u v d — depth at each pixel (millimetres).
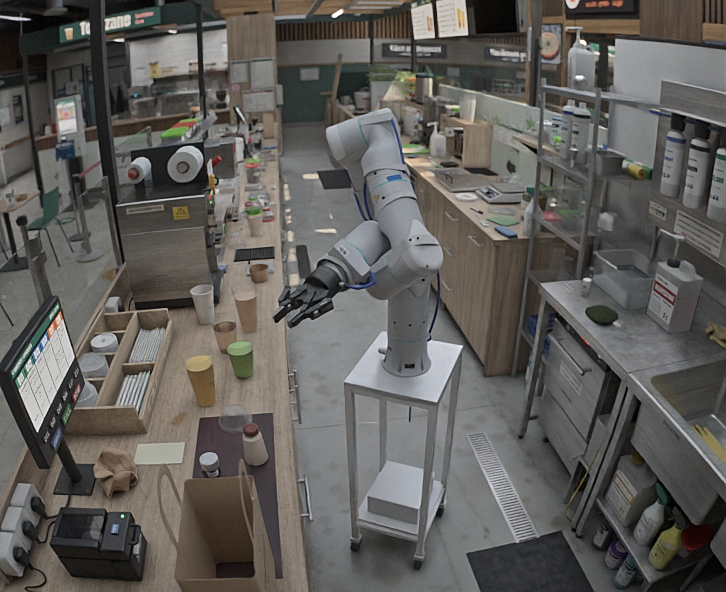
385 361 1674
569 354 2082
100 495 1133
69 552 851
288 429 1408
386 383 1600
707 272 1941
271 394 1553
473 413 2830
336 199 6631
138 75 8673
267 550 916
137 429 1354
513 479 2356
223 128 6930
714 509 1243
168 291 2005
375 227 1289
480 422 2757
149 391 1460
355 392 1613
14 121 9398
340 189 7077
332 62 12283
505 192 3312
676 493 1388
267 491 1191
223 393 1552
